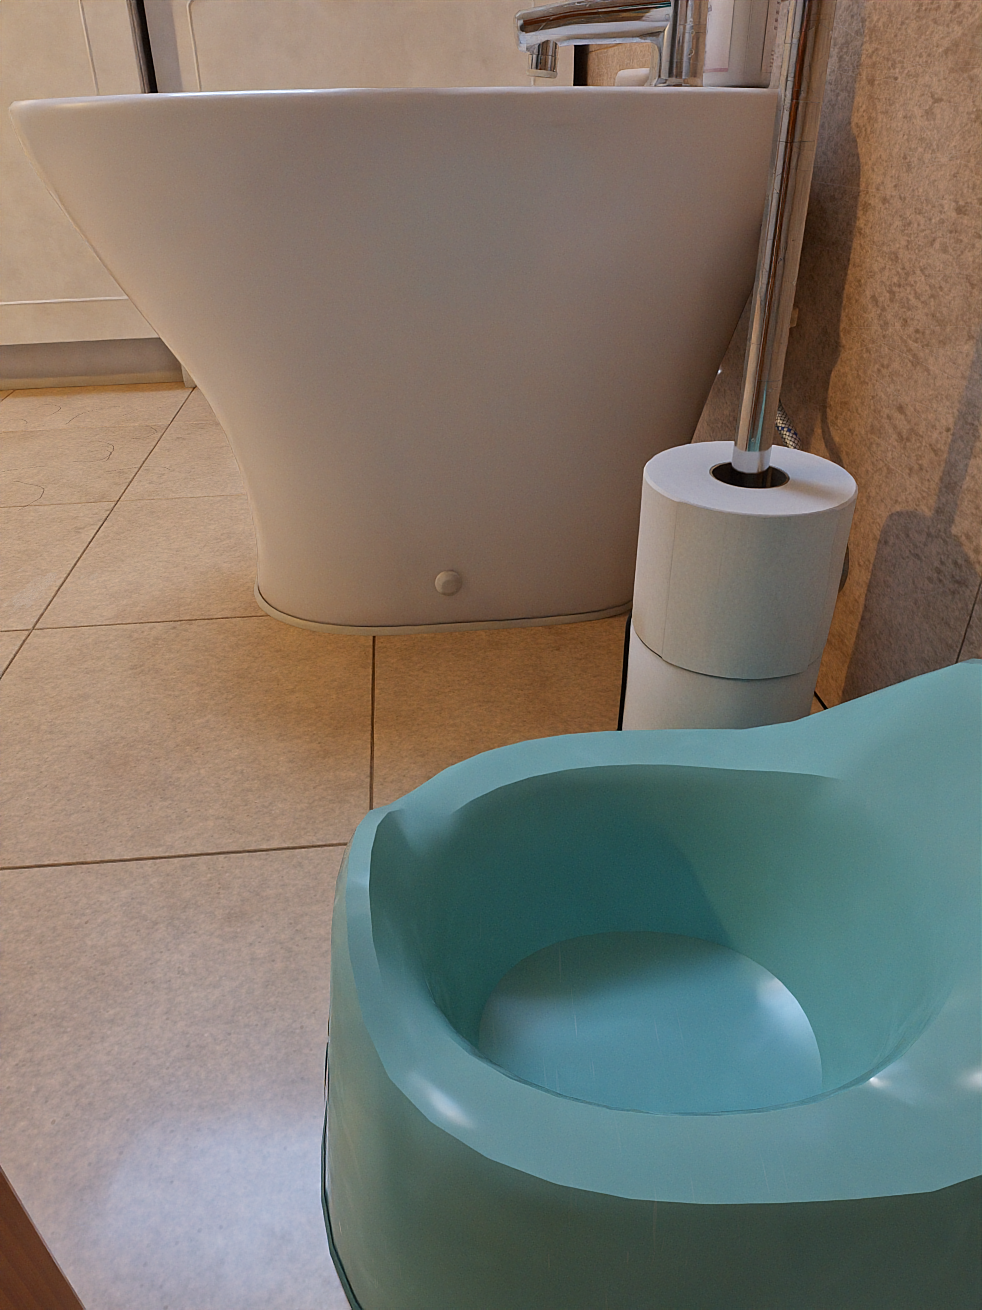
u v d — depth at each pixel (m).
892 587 0.561
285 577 0.762
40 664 0.726
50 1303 0.268
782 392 0.705
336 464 0.681
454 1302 0.279
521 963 0.415
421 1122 0.265
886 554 0.565
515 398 0.655
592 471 0.705
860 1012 0.358
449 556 0.733
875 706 0.383
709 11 0.553
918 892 0.336
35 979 0.461
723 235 0.590
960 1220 0.244
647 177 0.549
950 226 0.474
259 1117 0.397
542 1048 0.387
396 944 0.311
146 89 1.223
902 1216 0.243
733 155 0.553
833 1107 0.265
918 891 0.336
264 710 0.668
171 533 0.947
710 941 0.424
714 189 0.564
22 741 0.637
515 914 0.412
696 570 0.462
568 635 0.759
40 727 0.651
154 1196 0.367
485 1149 0.256
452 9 1.227
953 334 0.479
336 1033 0.305
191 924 0.493
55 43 1.165
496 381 0.644
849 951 0.374
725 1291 0.251
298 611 0.770
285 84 1.253
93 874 0.526
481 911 0.399
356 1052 0.287
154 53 1.216
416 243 0.562
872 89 0.539
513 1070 0.374
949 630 0.502
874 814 0.362
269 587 0.784
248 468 0.722
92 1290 0.336
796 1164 0.249
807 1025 0.385
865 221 0.561
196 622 0.783
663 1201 0.243
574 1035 0.392
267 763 0.614
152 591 0.834
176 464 1.130
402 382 0.636
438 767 0.609
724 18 0.537
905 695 0.373
